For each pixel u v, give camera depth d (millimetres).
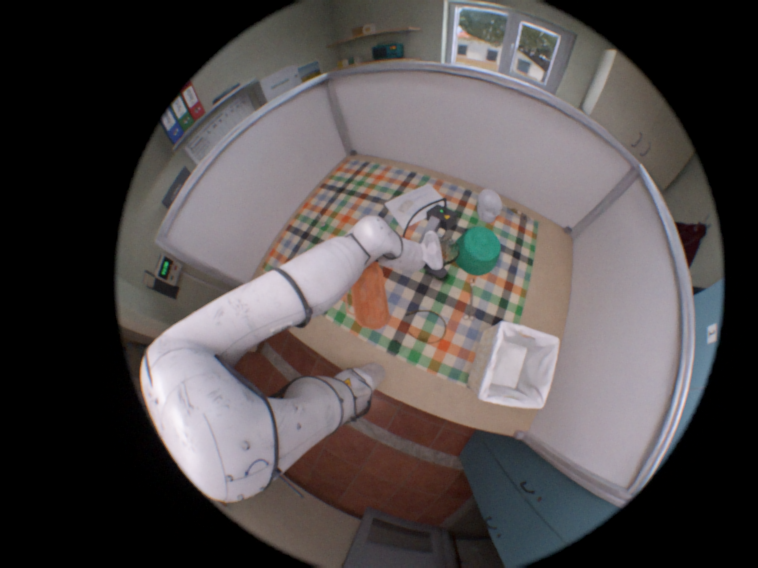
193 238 360
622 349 324
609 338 407
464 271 802
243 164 470
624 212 436
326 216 917
